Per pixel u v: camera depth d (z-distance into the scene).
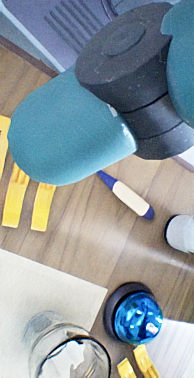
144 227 0.474
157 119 0.088
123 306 0.437
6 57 0.380
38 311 0.416
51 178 0.102
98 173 0.433
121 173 0.453
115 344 0.466
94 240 0.442
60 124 0.091
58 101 0.092
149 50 0.078
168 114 0.088
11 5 0.825
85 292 0.441
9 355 0.403
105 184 0.444
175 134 0.092
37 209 0.400
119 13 0.922
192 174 0.504
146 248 0.478
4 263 0.394
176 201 0.495
